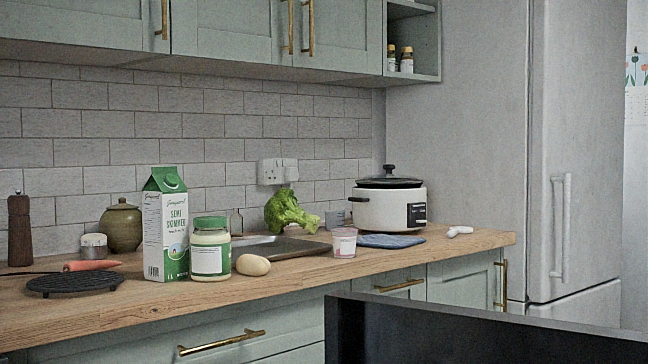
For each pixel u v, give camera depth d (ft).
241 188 6.655
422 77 6.941
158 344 3.999
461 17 7.048
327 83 7.267
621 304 11.207
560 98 6.572
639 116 10.807
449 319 3.565
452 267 6.062
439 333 3.603
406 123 7.694
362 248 5.569
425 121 7.482
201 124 6.294
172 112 6.071
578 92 6.840
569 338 3.216
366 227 6.394
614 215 7.601
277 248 5.571
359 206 6.446
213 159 6.406
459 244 5.898
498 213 6.822
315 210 7.382
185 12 4.930
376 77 6.643
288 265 4.814
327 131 7.461
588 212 7.123
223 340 4.141
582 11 6.826
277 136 6.954
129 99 5.770
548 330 3.271
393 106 7.832
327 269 4.756
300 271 4.584
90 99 5.526
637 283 10.989
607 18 7.250
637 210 10.932
